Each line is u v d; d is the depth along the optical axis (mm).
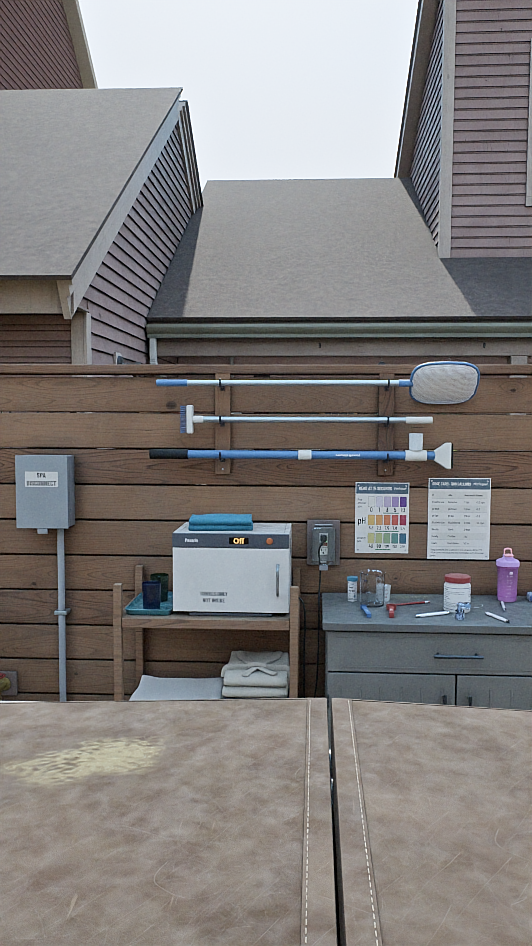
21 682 3294
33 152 6409
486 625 2694
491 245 7927
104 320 5552
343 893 1071
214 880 1113
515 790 1394
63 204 5408
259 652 3174
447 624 2702
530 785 1417
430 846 1199
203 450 3111
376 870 1131
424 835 1229
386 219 9050
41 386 3196
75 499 3223
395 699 2743
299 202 9703
